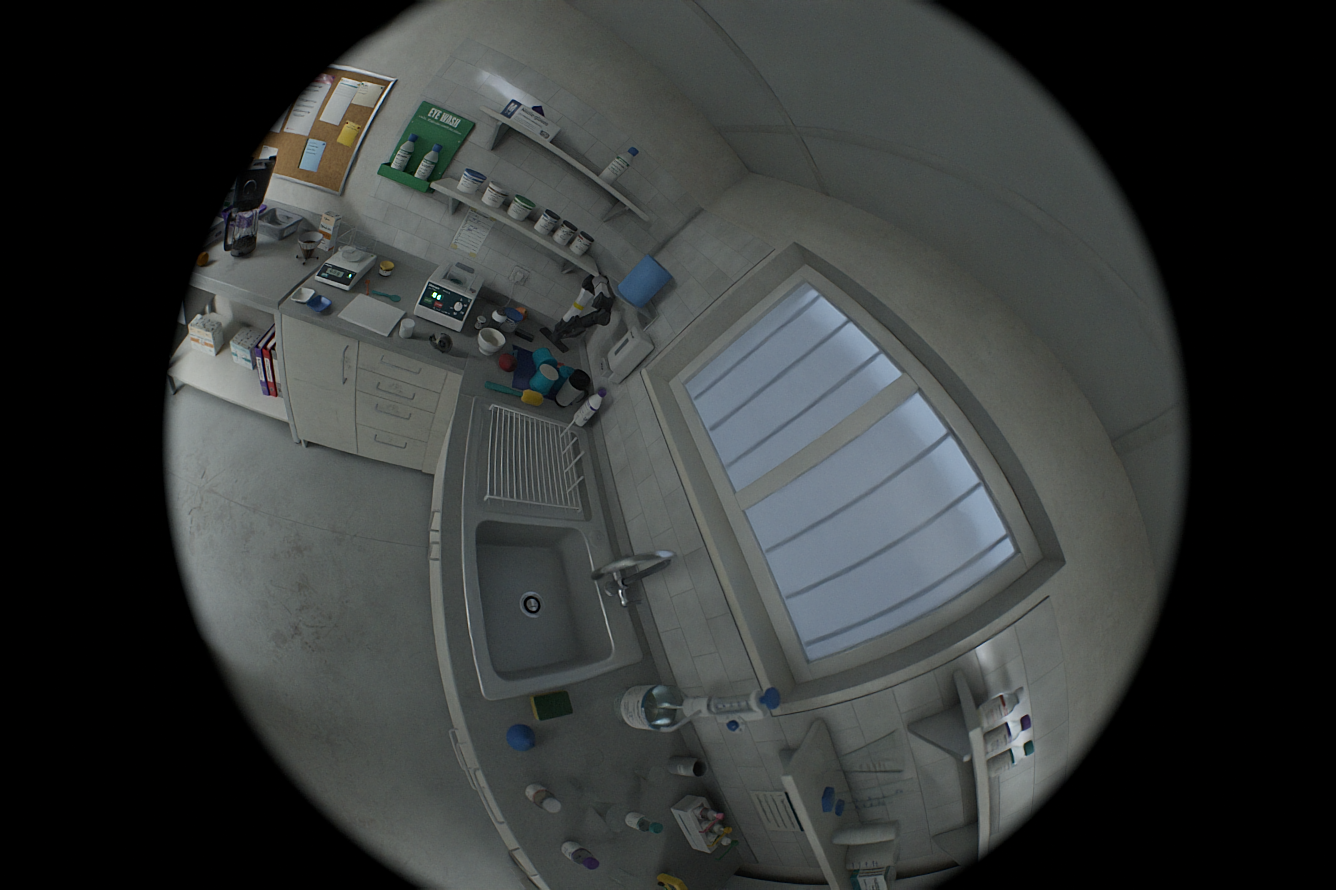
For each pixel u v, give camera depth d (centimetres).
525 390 102.4
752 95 45.8
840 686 46.6
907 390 61.5
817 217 75.4
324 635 42.3
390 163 40.8
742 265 92.6
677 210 116.4
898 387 63.3
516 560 84.2
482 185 73.8
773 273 90.6
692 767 47.9
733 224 101.2
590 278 124.6
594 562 87.7
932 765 20.3
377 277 66.7
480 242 94.9
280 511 46.3
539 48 29.8
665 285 120.2
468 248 94.3
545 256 115.3
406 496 114.0
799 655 63.1
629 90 59.2
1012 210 16.5
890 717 33.9
